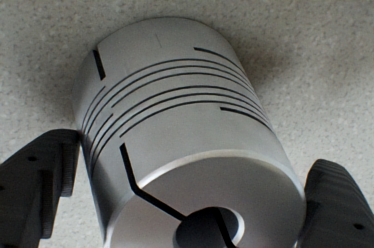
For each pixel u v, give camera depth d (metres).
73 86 0.159
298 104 0.175
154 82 0.141
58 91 0.160
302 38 0.166
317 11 0.163
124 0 0.152
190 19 0.158
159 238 0.134
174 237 0.135
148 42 0.149
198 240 0.142
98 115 0.144
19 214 0.130
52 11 0.150
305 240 0.133
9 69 0.155
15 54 0.154
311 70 0.171
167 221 0.132
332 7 0.163
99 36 0.155
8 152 0.166
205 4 0.156
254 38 0.163
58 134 0.153
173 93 0.138
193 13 0.157
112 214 0.130
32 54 0.154
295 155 0.184
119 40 0.152
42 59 0.156
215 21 0.159
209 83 0.140
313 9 0.162
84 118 0.150
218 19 0.159
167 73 0.142
